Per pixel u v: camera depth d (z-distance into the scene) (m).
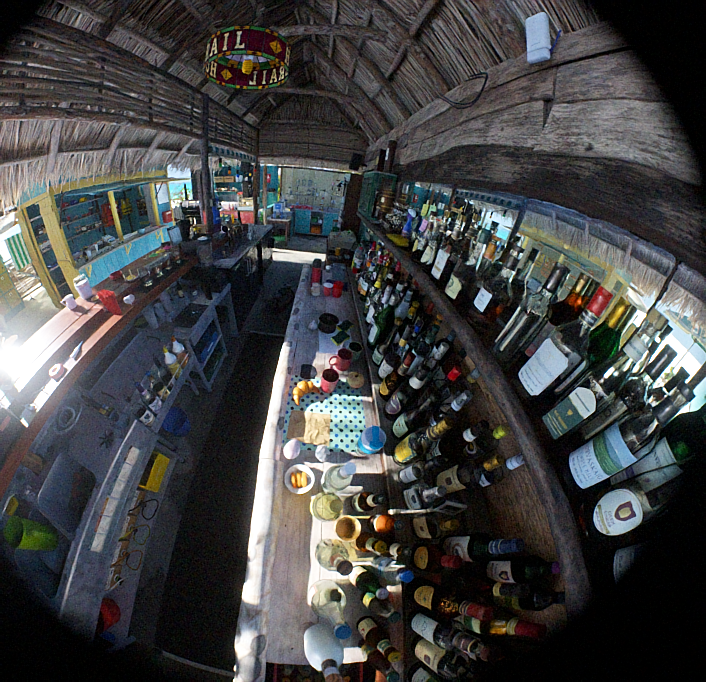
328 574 0.306
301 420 0.759
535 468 0.179
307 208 6.220
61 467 0.388
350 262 2.373
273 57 0.473
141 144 1.426
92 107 0.573
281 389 0.826
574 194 0.265
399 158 1.549
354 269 1.834
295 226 6.289
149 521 0.629
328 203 6.352
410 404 0.631
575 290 0.252
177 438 1.279
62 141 0.595
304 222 6.202
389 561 0.283
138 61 0.491
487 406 0.558
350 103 2.116
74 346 0.626
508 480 0.353
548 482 0.144
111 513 0.390
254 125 2.766
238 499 1.011
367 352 1.043
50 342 0.551
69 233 2.199
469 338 0.456
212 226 2.151
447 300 0.594
